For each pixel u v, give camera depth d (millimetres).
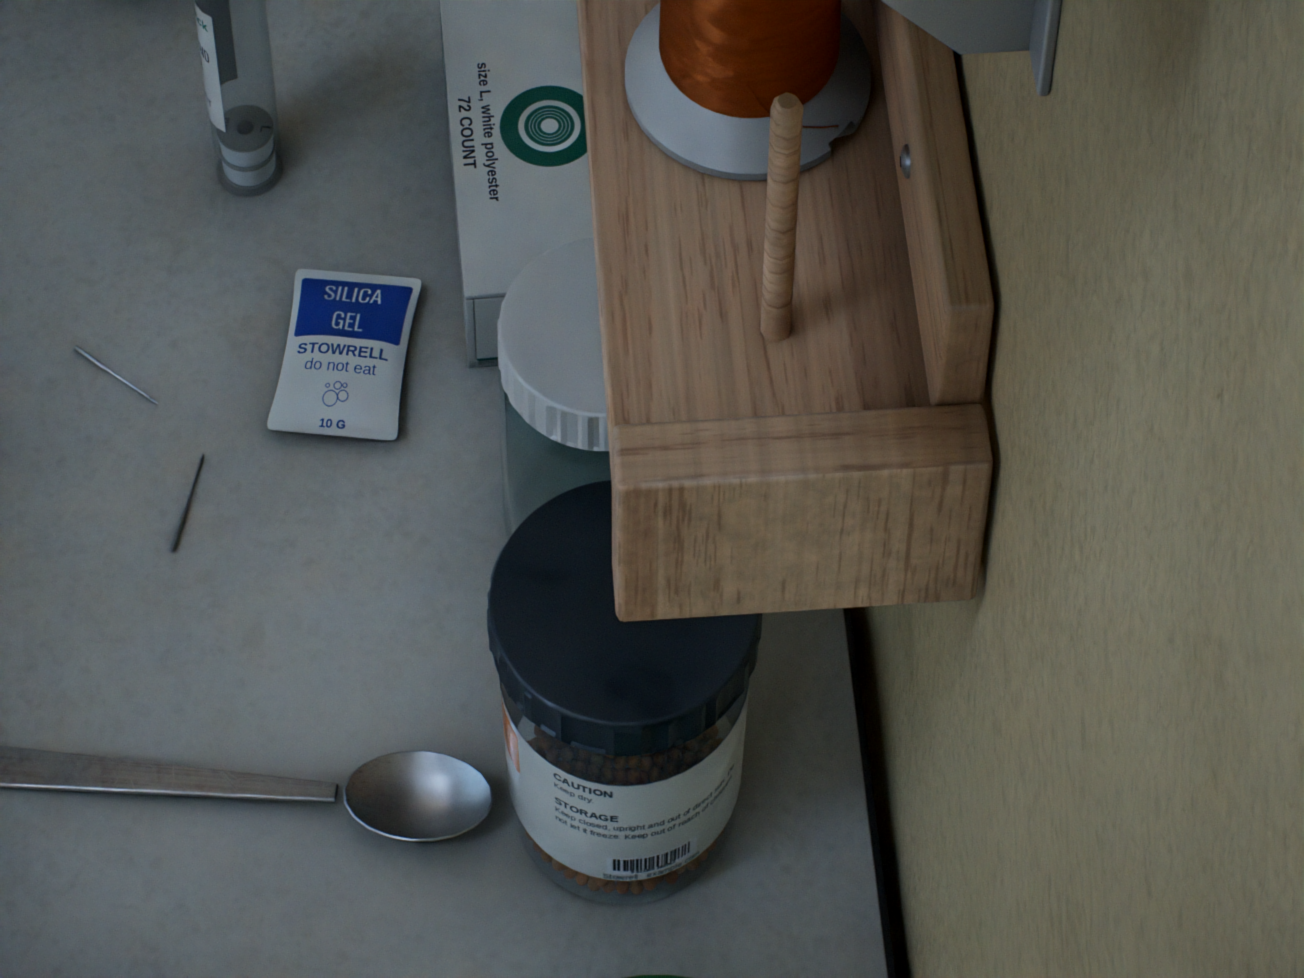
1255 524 521
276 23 1207
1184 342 568
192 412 1102
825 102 864
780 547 789
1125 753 638
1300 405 489
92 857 1002
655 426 778
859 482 774
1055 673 714
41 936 986
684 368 825
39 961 981
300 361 1104
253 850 1004
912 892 984
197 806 1013
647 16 889
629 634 935
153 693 1037
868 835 1010
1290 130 487
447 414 1102
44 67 1193
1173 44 565
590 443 999
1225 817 553
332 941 986
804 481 772
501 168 1120
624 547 784
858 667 1102
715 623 937
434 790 1014
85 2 1212
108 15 1208
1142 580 614
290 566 1066
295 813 1012
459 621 1054
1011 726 779
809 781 1021
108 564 1065
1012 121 737
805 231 852
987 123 773
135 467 1088
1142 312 602
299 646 1048
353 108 1183
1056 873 725
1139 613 618
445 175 1164
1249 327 519
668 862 978
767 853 1006
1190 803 580
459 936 988
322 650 1047
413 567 1066
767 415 817
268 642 1048
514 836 1008
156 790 1011
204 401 1105
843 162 866
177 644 1048
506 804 1015
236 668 1043
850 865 1003
